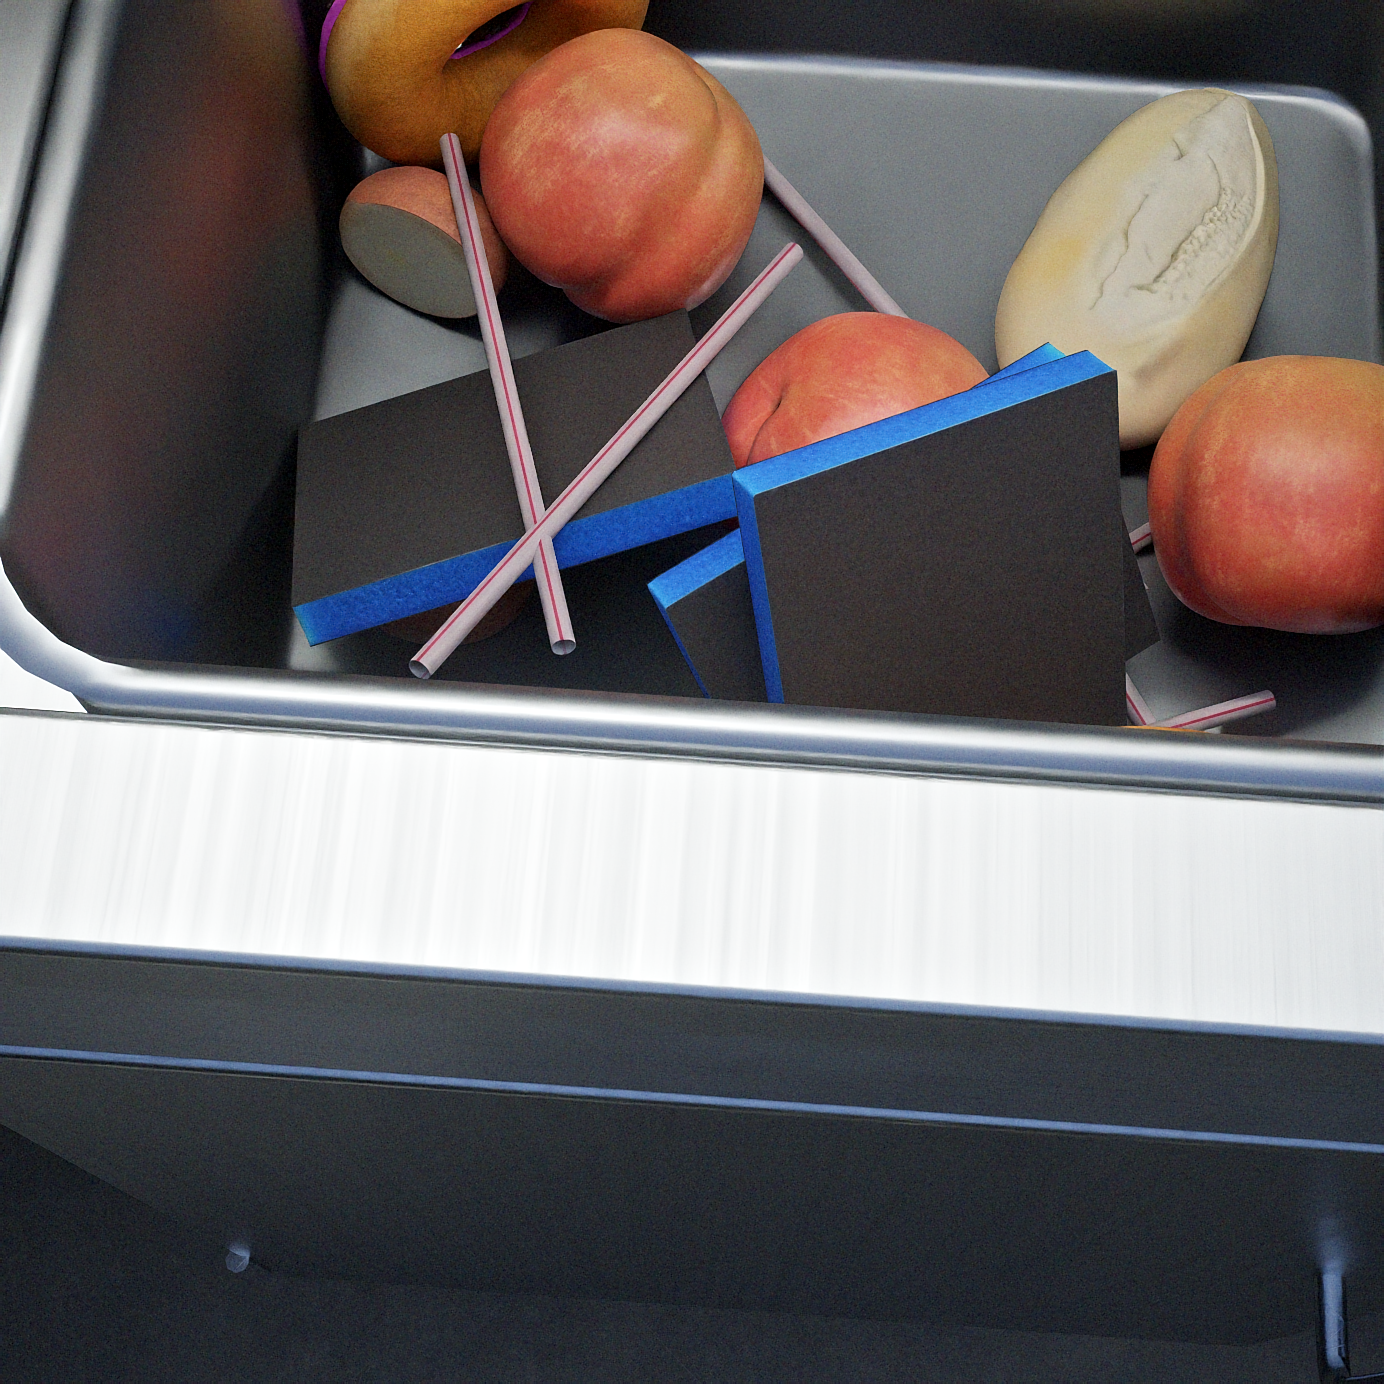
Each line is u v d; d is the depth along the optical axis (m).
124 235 0.432
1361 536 0.517
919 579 0.503
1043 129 0.655
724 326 0.566
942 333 0.551
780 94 0.659
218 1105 0.481
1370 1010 0.344
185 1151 0.557
